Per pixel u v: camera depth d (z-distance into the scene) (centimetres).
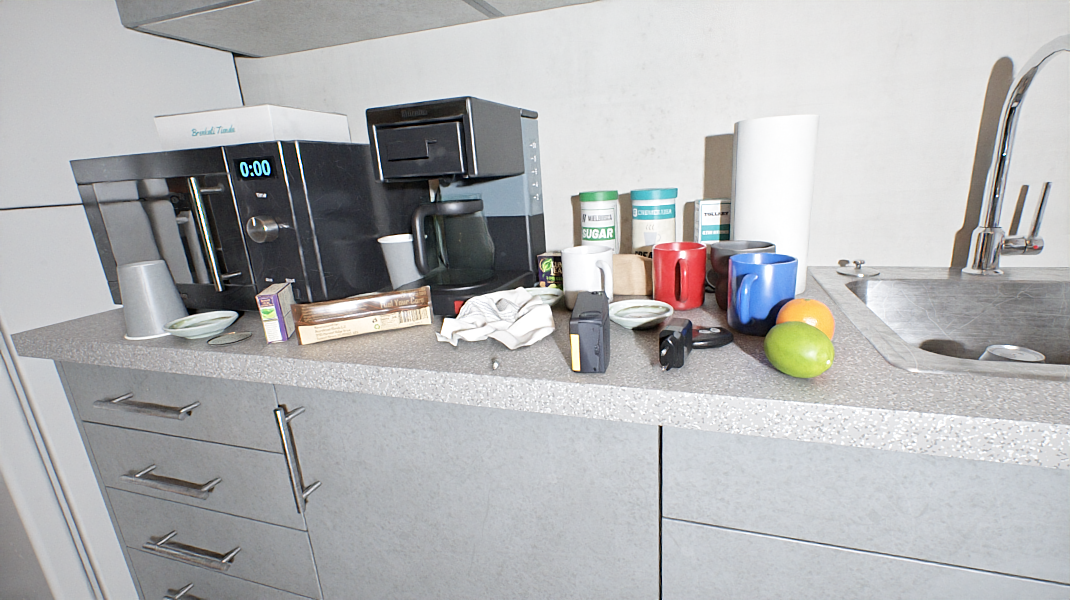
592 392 49.1
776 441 48.6
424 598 71.6
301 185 73.3
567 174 106.7
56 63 86.5
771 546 51.9
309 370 60.6
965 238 87.4
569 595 62.7
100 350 73.2
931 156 85.7
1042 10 76.2
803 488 49.1
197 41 105.5
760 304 58.0
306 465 71.8
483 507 63.2
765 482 50.1
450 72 108.7
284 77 122.4
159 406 79.1
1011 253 79.0
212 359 65.8
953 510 45.1
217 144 84.3
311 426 69.1
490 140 71.4
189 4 87.0
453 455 62.3
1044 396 41.5
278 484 75.0
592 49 98.2
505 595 66.3
